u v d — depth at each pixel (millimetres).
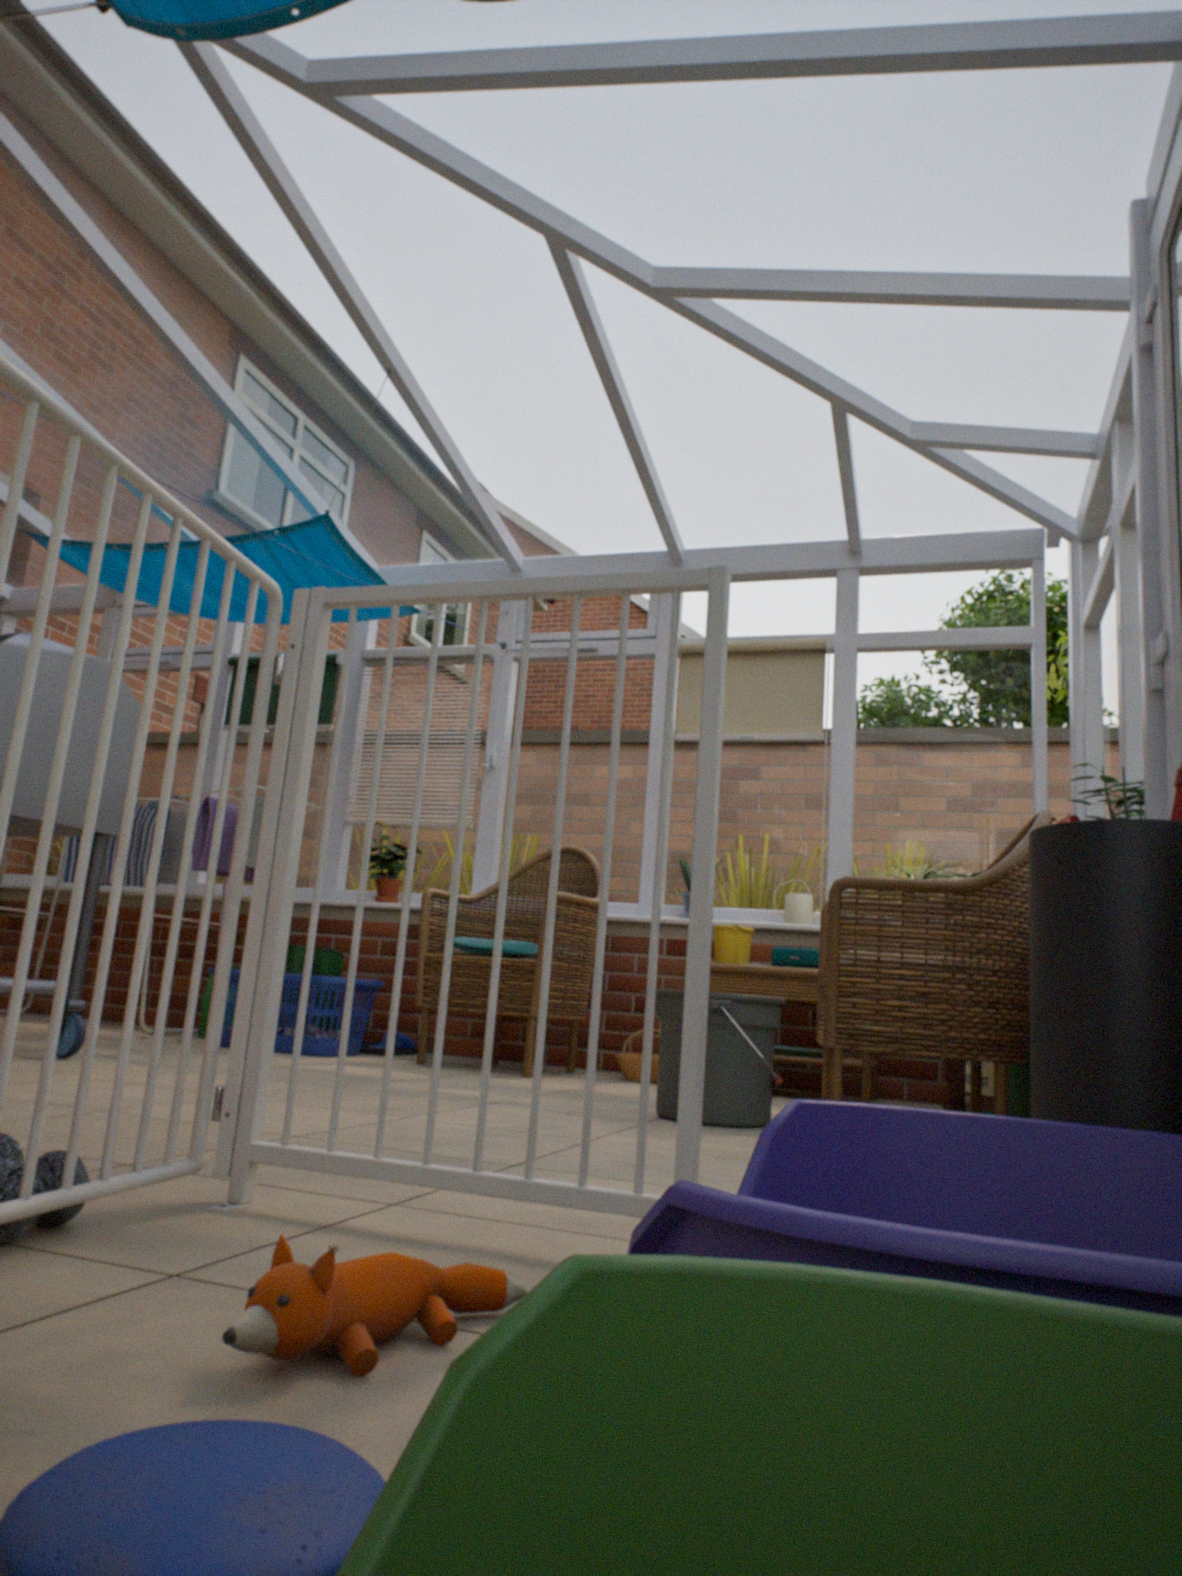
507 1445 285
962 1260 390
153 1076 1148
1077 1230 913
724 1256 454
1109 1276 375
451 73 2580
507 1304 883
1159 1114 986
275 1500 502
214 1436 566
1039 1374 297
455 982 3658
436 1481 273
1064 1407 293
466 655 4734
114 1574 438
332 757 1328
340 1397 688
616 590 1253
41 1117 979
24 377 919
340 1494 515
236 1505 494
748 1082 2479
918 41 2203
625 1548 290
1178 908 1022
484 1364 291
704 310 3285
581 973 3744
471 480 4268
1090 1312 302
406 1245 1104
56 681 2837
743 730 4304
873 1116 976
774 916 4125
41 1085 983
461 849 1250
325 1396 688
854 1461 301
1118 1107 1000
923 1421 301
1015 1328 302
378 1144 1199
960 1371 303
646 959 4125
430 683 1308
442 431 4018
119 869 1080
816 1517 298
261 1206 1235
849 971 2699
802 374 3455
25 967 952
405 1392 705
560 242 3097
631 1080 3665
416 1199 1346
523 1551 279
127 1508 484
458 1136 1954
